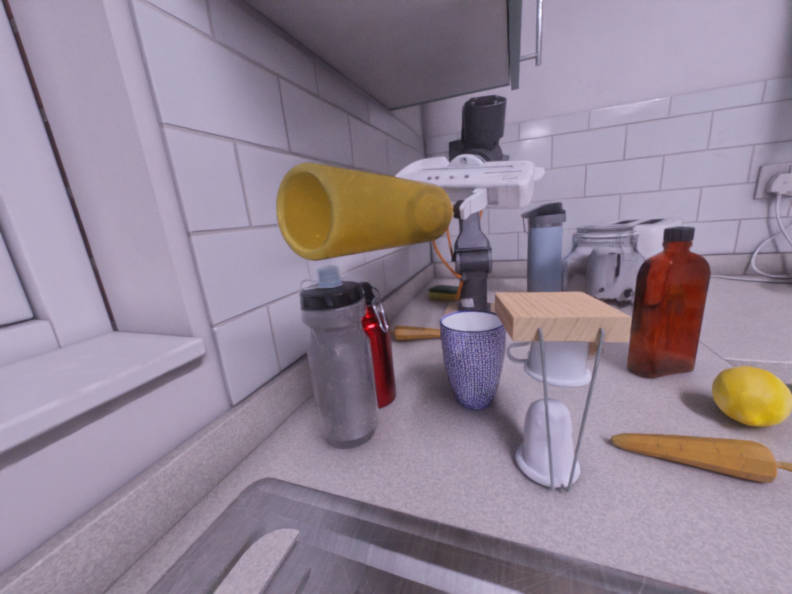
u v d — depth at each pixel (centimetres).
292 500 30.4
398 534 26.3
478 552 24.4
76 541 22.5
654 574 22.2
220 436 33.6
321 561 25.3
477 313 44.7
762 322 60.2
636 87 90.5
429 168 46.9
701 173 90.2
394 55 54.4
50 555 21.3
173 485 28.9
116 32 26.1
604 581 21.7
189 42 31.2
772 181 83.9
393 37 48.9
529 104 100.3
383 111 77.4
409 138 96.7
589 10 89.5
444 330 39.8
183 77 30.6
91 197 32.1
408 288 93.4
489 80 69.1
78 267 33.8
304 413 44.4
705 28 82.8
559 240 75.3
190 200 31.4
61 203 32.5
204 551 26.3
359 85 65.6
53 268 32.0
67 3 26.5
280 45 43.3
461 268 72.2
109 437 25.8
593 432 36.0
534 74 97.7
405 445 36.6
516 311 27.7
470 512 27.9
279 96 43.2
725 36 82.0
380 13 42.8
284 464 35.3
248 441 37.1
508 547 24.4
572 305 28.9
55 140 31.6
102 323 35.8
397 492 30.5
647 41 87.2
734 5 80.0
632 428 36.1
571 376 28.6
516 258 113.3
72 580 22.3
